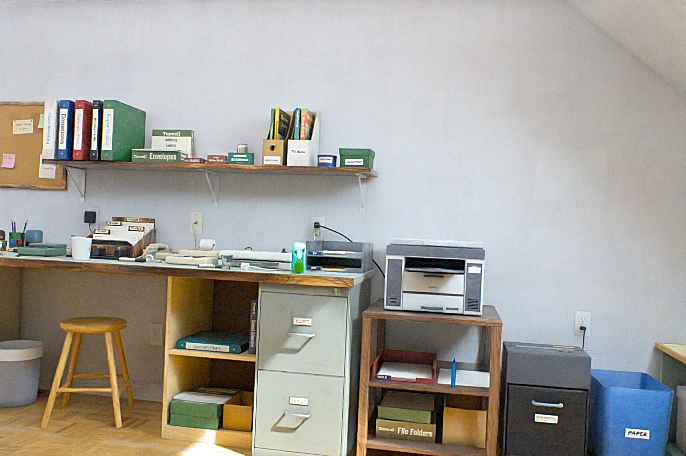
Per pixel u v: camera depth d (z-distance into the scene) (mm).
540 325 2853
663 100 2761
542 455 2515
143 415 2946
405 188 2973
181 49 3191
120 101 3253
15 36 3372
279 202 3088
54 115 2995
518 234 2874
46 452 2424
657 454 2420
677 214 2748
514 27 2883
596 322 2808
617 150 2796
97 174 3275
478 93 2912
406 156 2973
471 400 2743
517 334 2872
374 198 3000
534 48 2866
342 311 2402
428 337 2948
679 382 2698
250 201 3116
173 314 2670
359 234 3013
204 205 3162
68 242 3304
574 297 2826
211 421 2608
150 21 3224
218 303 3099
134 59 3240
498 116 2894
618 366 2789
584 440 2501
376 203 2998
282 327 2447
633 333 2778
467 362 2913
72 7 3309
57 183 3303
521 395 2532
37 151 3326
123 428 2748
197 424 2618
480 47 2912
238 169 2909
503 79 2891
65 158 2986
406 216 2971
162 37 3211
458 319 2368
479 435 2447
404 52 2978
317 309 2421
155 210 3212
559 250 2840
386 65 2993
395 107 2984
